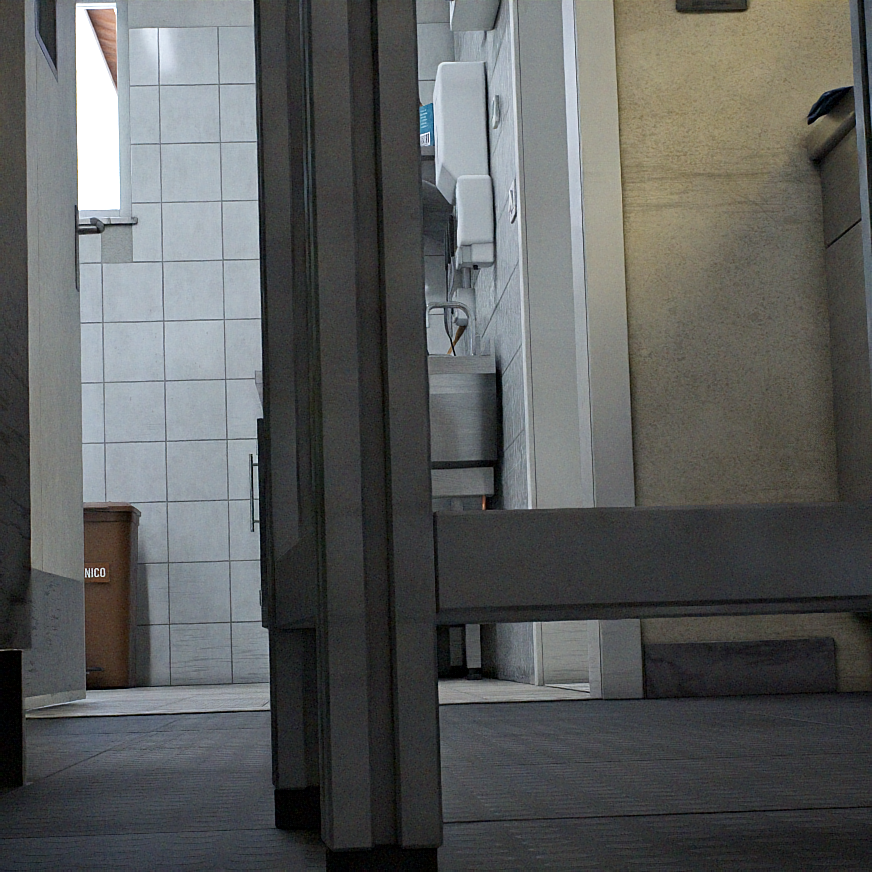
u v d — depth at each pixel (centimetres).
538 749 179.3
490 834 99.6
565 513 74.0
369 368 74.2
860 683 333.6
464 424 543.4
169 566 672.8
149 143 687.9
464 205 548.9
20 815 121.7
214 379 680.4
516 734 212.3
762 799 115.2
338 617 72.3
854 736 184.1
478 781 139.0
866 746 166.8
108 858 93.3
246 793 134.5
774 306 339.7
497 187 540.6
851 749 163.1
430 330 685.4
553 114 476.0
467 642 583.6
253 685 622.1
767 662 332.4
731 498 335.9
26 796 138.8
